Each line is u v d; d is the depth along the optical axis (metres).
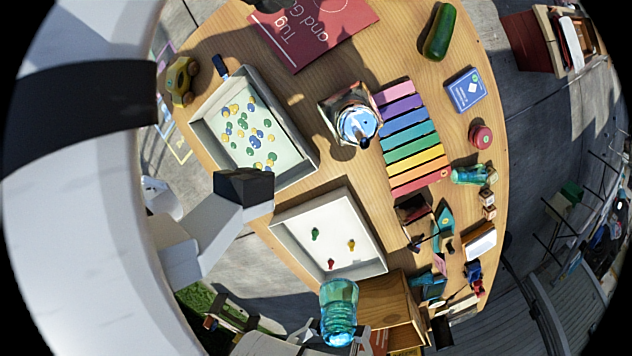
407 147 0.340
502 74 0.725
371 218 0.449
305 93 0.339
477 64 0.252
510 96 0.773
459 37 0.236
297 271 0.581
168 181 1.446
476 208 0.400
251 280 1.952
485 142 0.291
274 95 0.343
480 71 0.258
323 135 0.372
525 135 0.853
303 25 0.268
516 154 0.936
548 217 1.098
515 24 0.431
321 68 0.314
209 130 0.391
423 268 0.519
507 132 0.889
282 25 0.270
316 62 0.309
